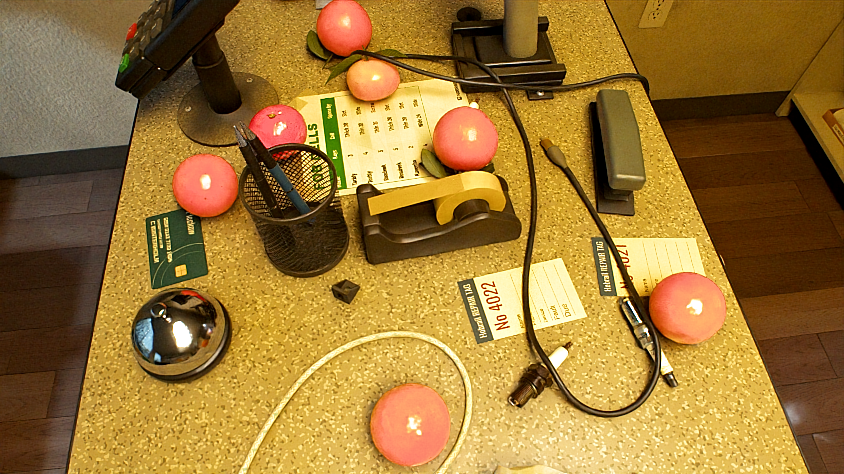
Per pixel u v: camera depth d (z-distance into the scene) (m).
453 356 0.482
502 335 0.497
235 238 0.550
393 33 0.706
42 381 1.411
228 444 0.450
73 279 1.562
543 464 0.442
